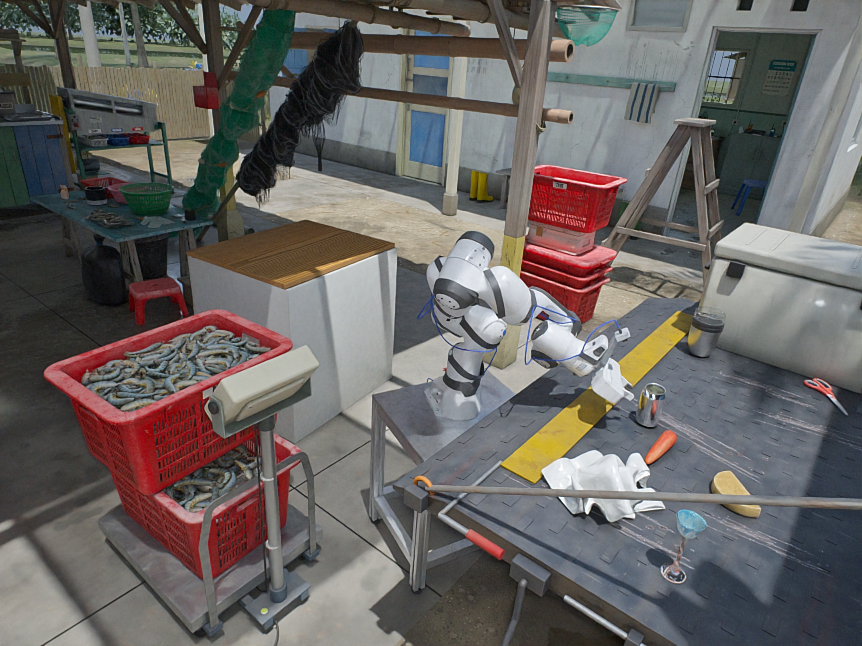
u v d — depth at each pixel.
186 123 9.939
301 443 2.646
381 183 7.847
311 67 3.430
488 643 1.806
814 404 1.812
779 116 8.344
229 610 1.851
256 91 3.209
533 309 1.513
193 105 9.932
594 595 1.112
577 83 6.314
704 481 1.437
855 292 1.817
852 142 6.712
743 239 2.072
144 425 1.548
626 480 1.281
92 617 1.798
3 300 3.799
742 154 8.410
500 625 1.865
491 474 1.409
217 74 4.355
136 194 3.963
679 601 1.108
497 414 1.715
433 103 3.291
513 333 3.344
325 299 2.526
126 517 2.011
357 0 3.375
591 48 6.109
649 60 5.788
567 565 1.169
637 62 5.864
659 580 1.150
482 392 2.061
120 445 1.602
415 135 8.080
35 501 2.220
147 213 4.080
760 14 5.107
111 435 1.622
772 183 5.476
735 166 8.513
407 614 1.880
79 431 2.621
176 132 9.854
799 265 1.887
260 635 1.780
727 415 1.721
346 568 2.030
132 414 1.490
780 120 8.351
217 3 4.185
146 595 1.881
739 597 1.125
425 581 2.001
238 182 4.188
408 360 3.419
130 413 1.493
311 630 1.807
